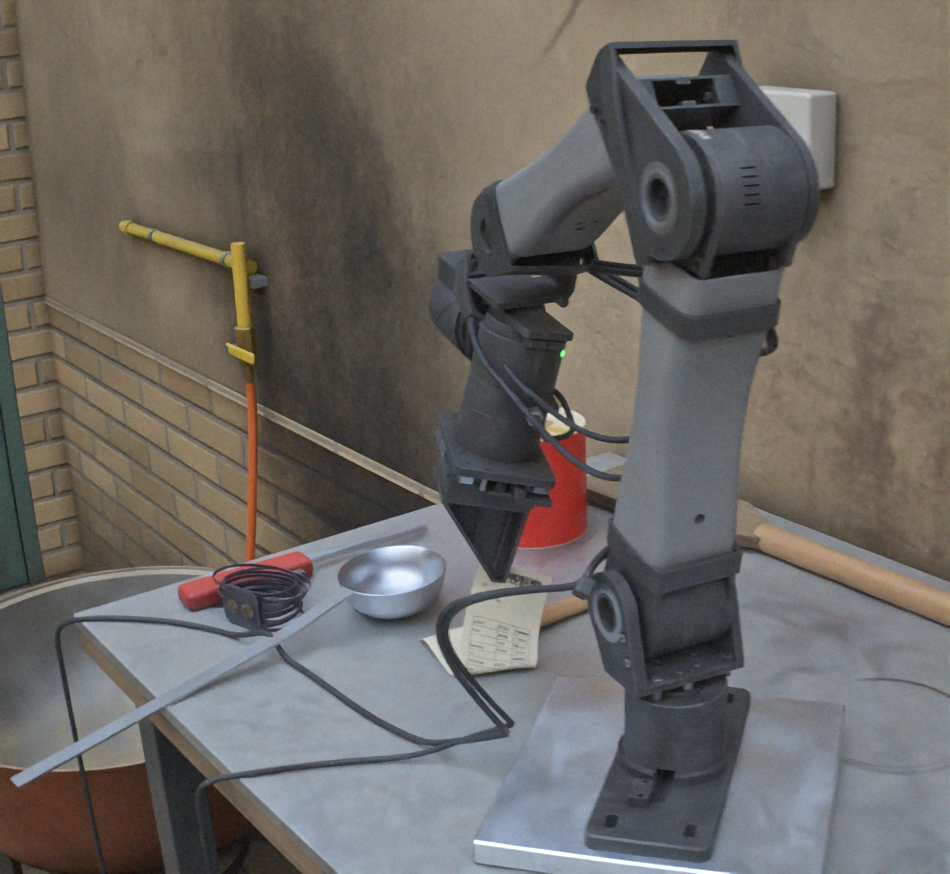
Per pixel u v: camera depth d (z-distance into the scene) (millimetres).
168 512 2614
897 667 995
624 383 1431
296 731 931
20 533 3065
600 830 770
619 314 1412
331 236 1855
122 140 2400
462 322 974
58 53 2589
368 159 1736
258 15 1890
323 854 795
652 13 1273
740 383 742
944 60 1029
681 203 655
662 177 667
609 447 1475
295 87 1848
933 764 868
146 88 2265
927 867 764
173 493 2567
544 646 1045
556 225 831
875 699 952
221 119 2054
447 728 933
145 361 2534
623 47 692
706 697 805
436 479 994
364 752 905
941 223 1069
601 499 1299
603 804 795
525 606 1034
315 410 2007
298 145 1875
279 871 2081
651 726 805
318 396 1990
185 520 2548
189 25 2079
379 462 1887
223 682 997
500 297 928
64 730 1849
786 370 1243
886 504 1182
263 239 2023
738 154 660
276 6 1843
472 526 1001
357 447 1928
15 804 1440
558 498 1210
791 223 679
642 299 726
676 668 813
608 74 693
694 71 1248
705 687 820
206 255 2138
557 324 940
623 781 817
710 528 778
